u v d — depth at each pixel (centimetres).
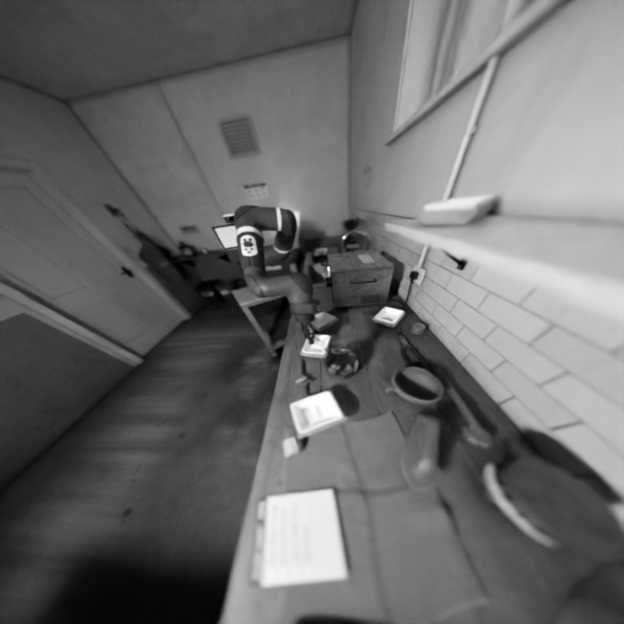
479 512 30.3
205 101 152.8
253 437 113.5
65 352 136.9
